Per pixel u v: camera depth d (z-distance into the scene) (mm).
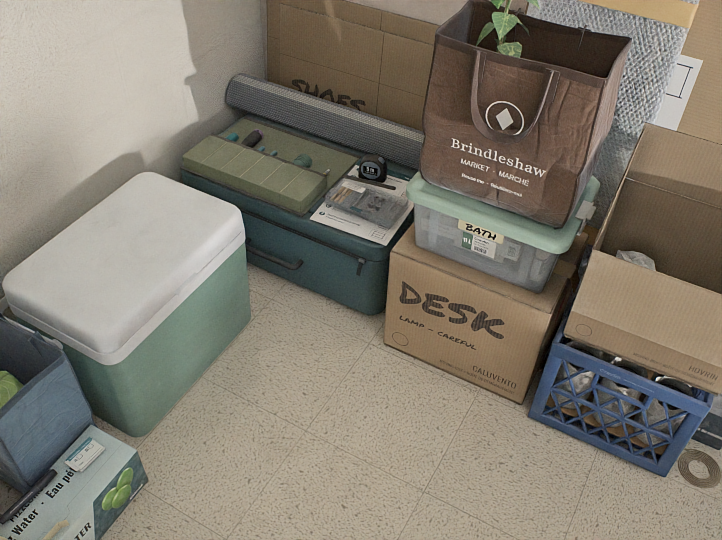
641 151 1429
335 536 1447
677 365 1380
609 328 1408
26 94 1458
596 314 1348
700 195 1421
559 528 1469
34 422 1331
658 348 1377
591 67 1332
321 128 1963
